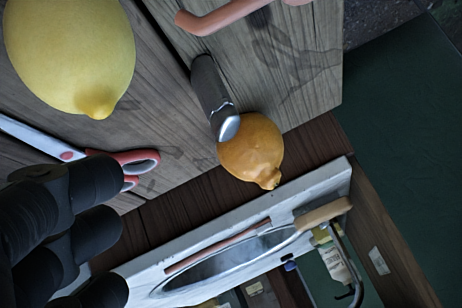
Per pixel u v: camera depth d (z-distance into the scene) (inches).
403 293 27.85
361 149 71.38
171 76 13.10
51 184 3.93
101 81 7.38
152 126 15.28
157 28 11.99
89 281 5.08
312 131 24.99
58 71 7.11
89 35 7.17
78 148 14.54
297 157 24.76
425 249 64.80
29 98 11.36
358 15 75.29
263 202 23.88
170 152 17.75
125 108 13.60
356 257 66.87
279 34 13.48
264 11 12.18
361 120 72.73
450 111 69.60
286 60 15.06
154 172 18.86
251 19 12.26
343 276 47.05
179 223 25.35
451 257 63.66
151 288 30.24
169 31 11.30
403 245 22.86
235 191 25.08
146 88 13.11
